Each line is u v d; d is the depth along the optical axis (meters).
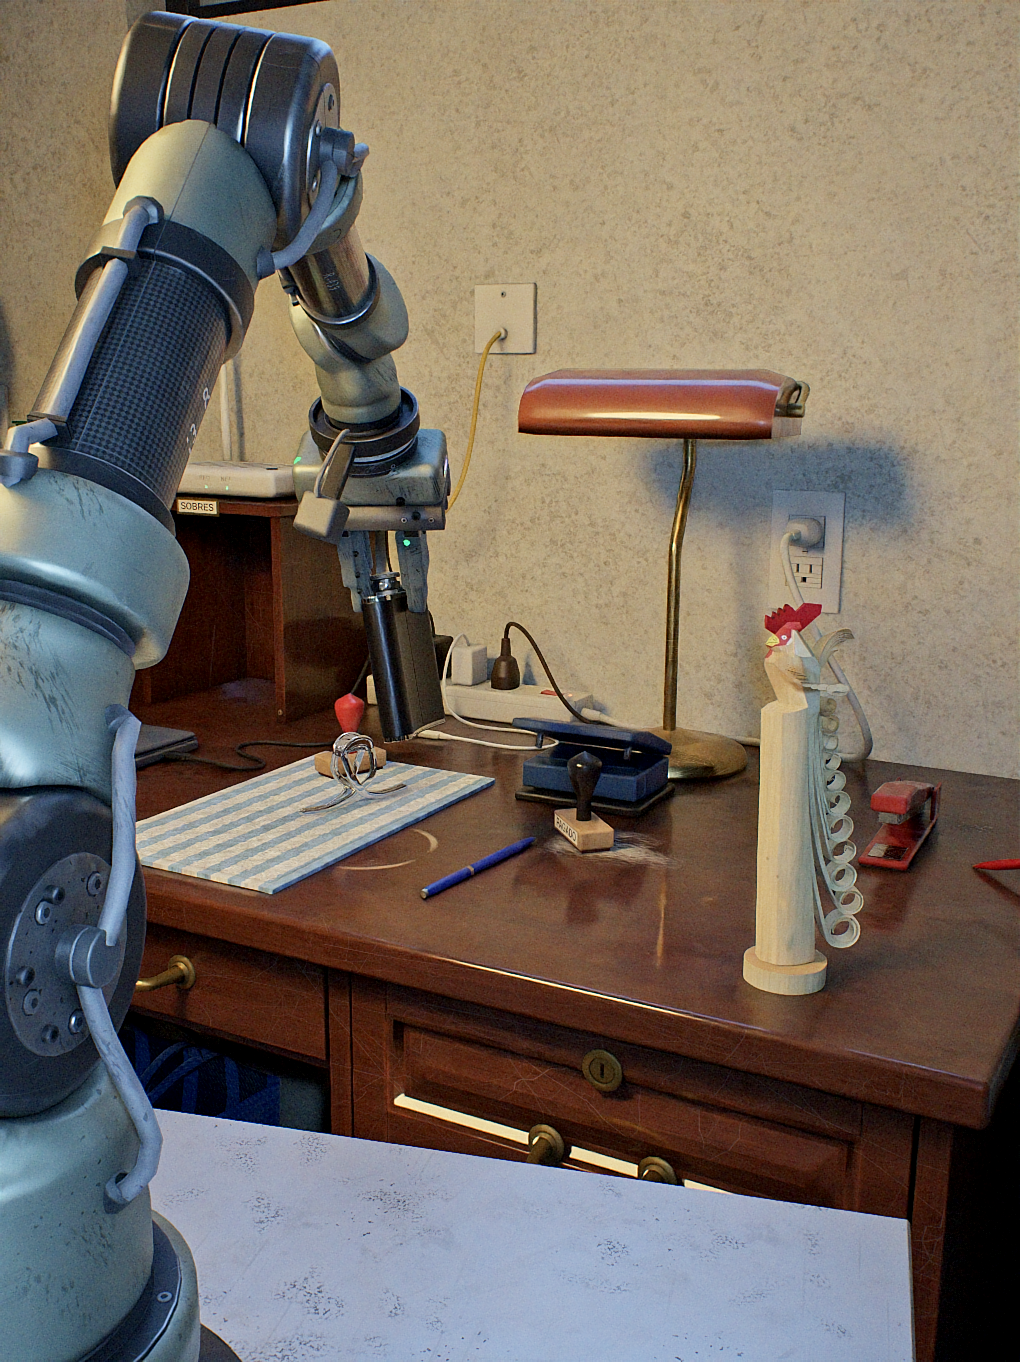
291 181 0.491
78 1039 0.375
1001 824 1.124
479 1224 0.616
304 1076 1.778
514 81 1.392
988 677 1.274
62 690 0.380
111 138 0.490
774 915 0.812
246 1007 0.978
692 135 1.315
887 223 1.244
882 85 1.225
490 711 1.449
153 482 0.429
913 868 1.021
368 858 1.034
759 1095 0.795
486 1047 0.892
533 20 1.371
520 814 1.142
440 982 0.863
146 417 0.431
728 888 0.978
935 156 1.215
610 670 1.460
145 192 0.466
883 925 0.913
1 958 0.342
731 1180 0.821
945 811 1.157
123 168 0.496
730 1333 0.546
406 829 1.101
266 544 1.610
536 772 1.172
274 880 0.976
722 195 1.312
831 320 1.284
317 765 1.231
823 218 1.270
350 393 0.839
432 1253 0.595
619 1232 0.611
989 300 1.215
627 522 1.420
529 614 1.495
